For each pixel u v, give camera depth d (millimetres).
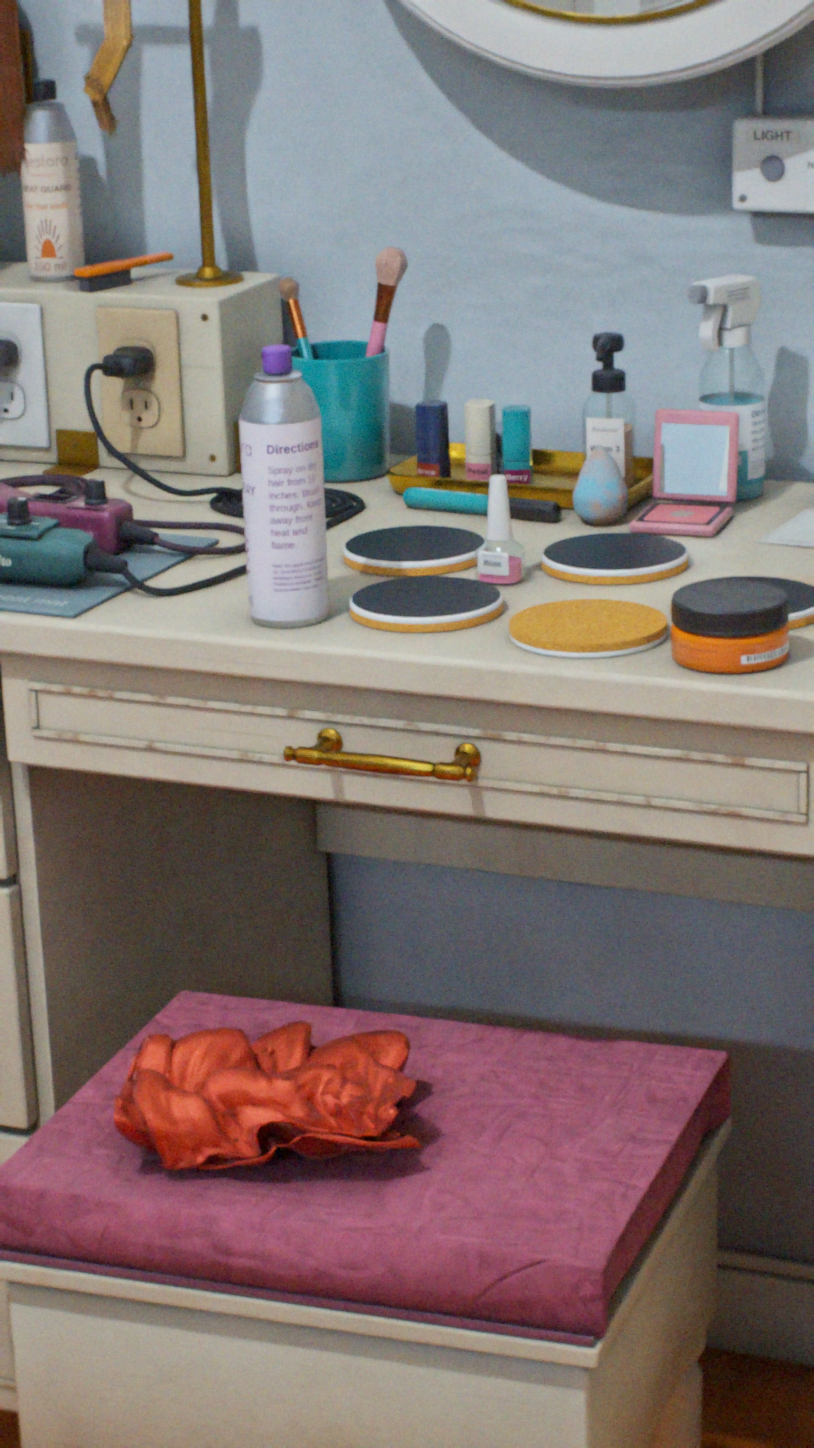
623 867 2427
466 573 2075
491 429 2275
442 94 2335
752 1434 2438
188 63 2413
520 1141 1910
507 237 2350
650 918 2481
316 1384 1846
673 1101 1957
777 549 2106
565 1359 1771
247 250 2443
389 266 2302
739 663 1835
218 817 2362
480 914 2544
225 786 2002
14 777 2091
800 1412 2466
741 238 2275
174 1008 2125
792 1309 2523
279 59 2381
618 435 2242
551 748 1896
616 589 2025
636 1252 1838
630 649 1884
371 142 2371
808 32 2207
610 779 1886
